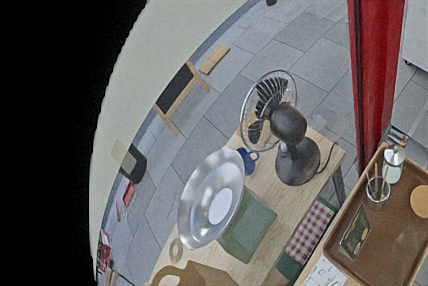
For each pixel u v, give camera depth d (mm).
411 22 1792
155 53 142
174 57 170
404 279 672
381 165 780
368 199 687
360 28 466
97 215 122
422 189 737
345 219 722
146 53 130
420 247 698
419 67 2272
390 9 449
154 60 146
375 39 506
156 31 127
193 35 177
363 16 437
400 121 2057
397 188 756
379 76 641
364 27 460
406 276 673
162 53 152
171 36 151
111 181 142
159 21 123
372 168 755
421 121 2059
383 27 498
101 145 108
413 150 900
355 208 737
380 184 705
